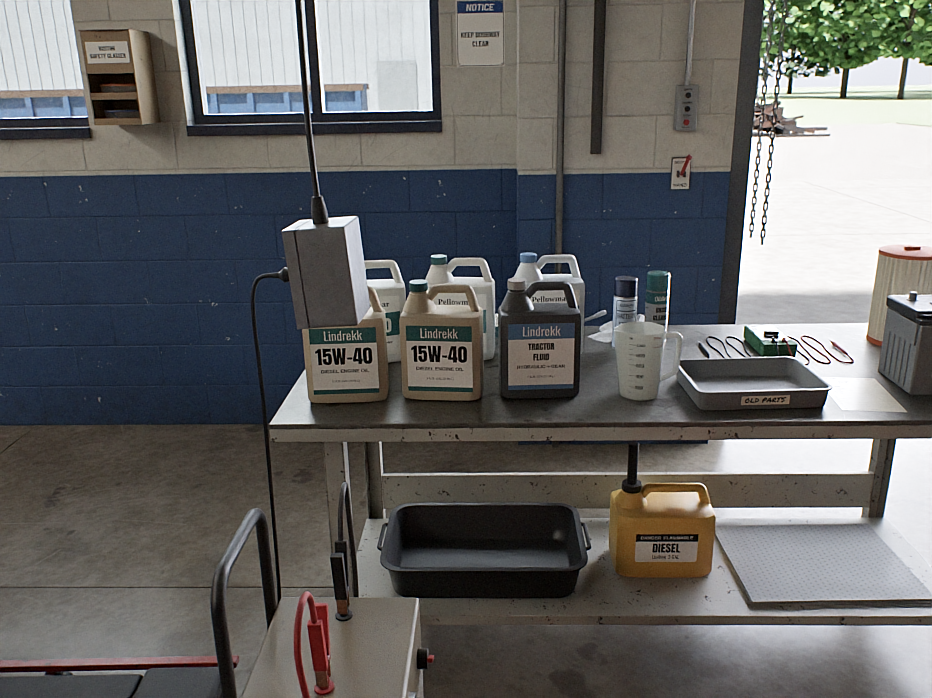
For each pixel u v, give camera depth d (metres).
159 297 3.722
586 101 3.159
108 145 3.510
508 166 3.491
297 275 1.498
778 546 2.348
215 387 3.856
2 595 2.621
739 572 2.229
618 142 3.205
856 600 2.103
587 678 2.207
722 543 2.369
